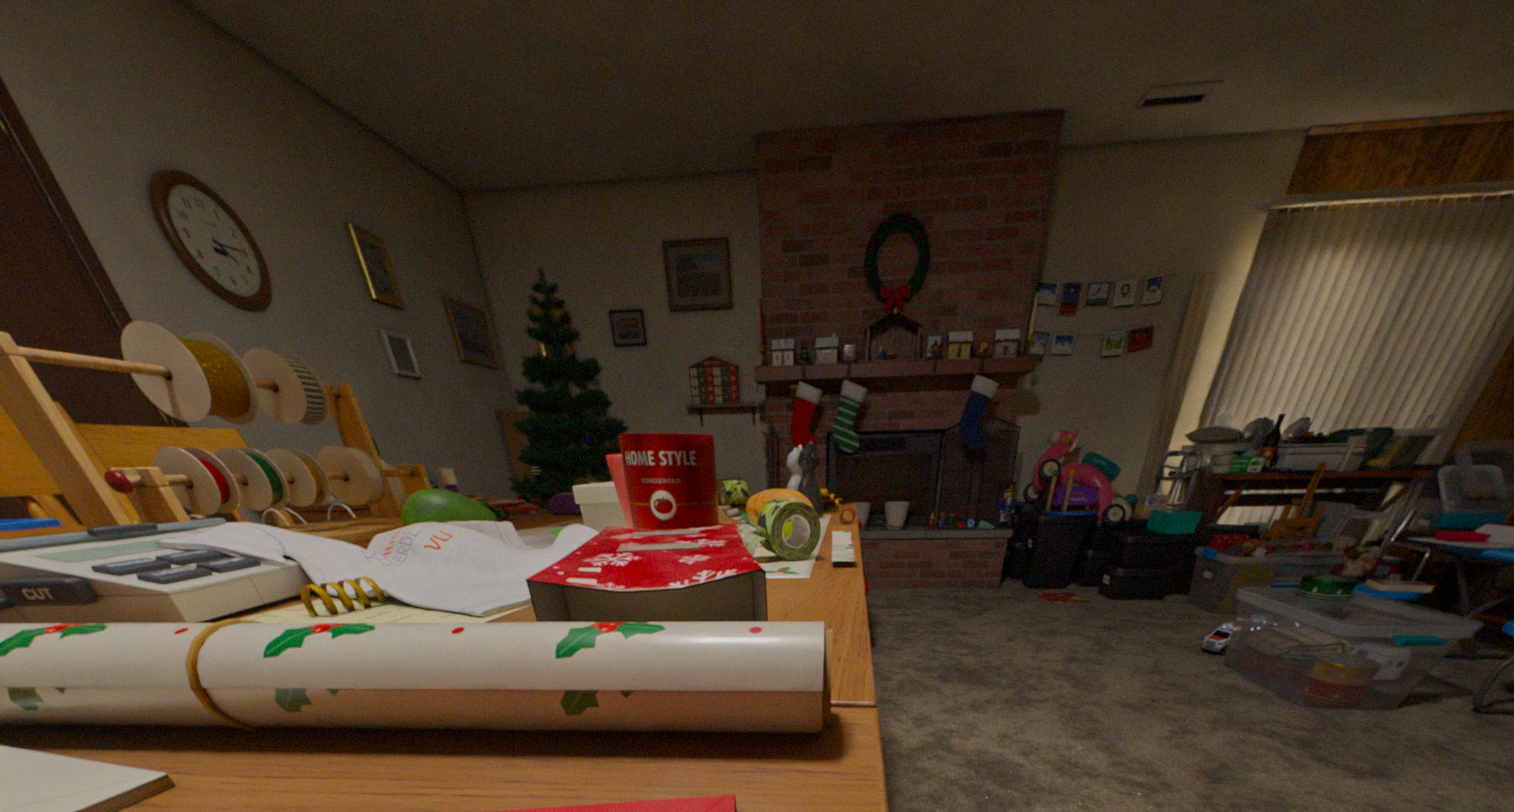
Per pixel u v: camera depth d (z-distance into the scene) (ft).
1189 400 12.094
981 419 11.579
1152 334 11.470
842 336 11.040
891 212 9.887
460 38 7.307
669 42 7.456
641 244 11.558
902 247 10.223
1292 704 6.545
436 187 10.739
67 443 1.789
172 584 1.121
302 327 8.238
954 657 8.325
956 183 9.689
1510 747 5.518
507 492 13.315
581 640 0.586
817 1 6.842
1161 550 10.762
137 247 6.321
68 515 2.971
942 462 11.915
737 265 11.592
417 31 7.174
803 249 10.368
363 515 7.819
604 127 9.307
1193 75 8.341
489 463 12.613
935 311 10.678
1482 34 7.637
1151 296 11.131
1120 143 10.110
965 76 8.252
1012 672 7.701
